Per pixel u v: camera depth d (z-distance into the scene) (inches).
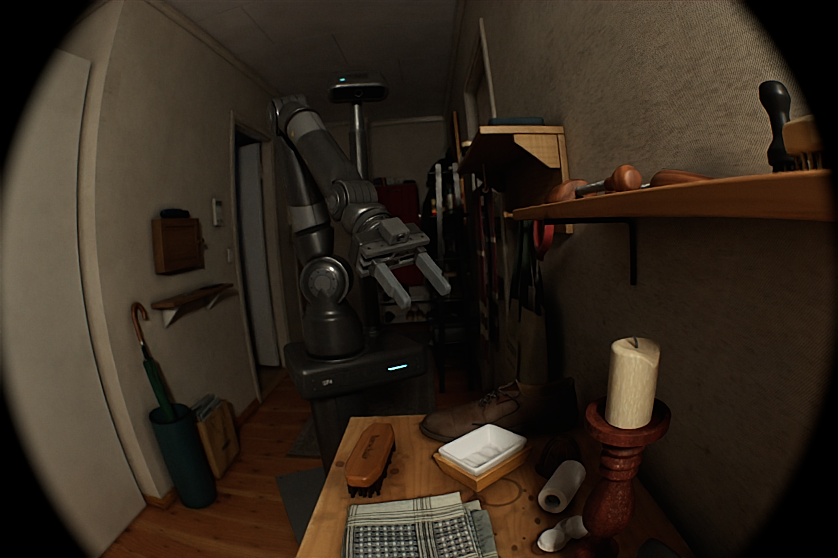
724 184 5.37
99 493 38.33
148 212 58.33
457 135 120.01
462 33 83.44
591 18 20.15
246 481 63.38
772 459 8.11
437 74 123.17
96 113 41.33
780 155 6.28
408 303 20.59
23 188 29.74
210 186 82.08
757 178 4.37
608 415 9.93
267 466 69.47
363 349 39.01
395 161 183.25
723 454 11.45
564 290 35.22
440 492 20.30
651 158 17.55
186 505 51.97
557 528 15.50
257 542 46.48
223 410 70.35
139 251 55.74
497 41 49.22
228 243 91.53
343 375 35.93
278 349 140.07
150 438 52.05
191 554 40.35
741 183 4.84
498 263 86.06
